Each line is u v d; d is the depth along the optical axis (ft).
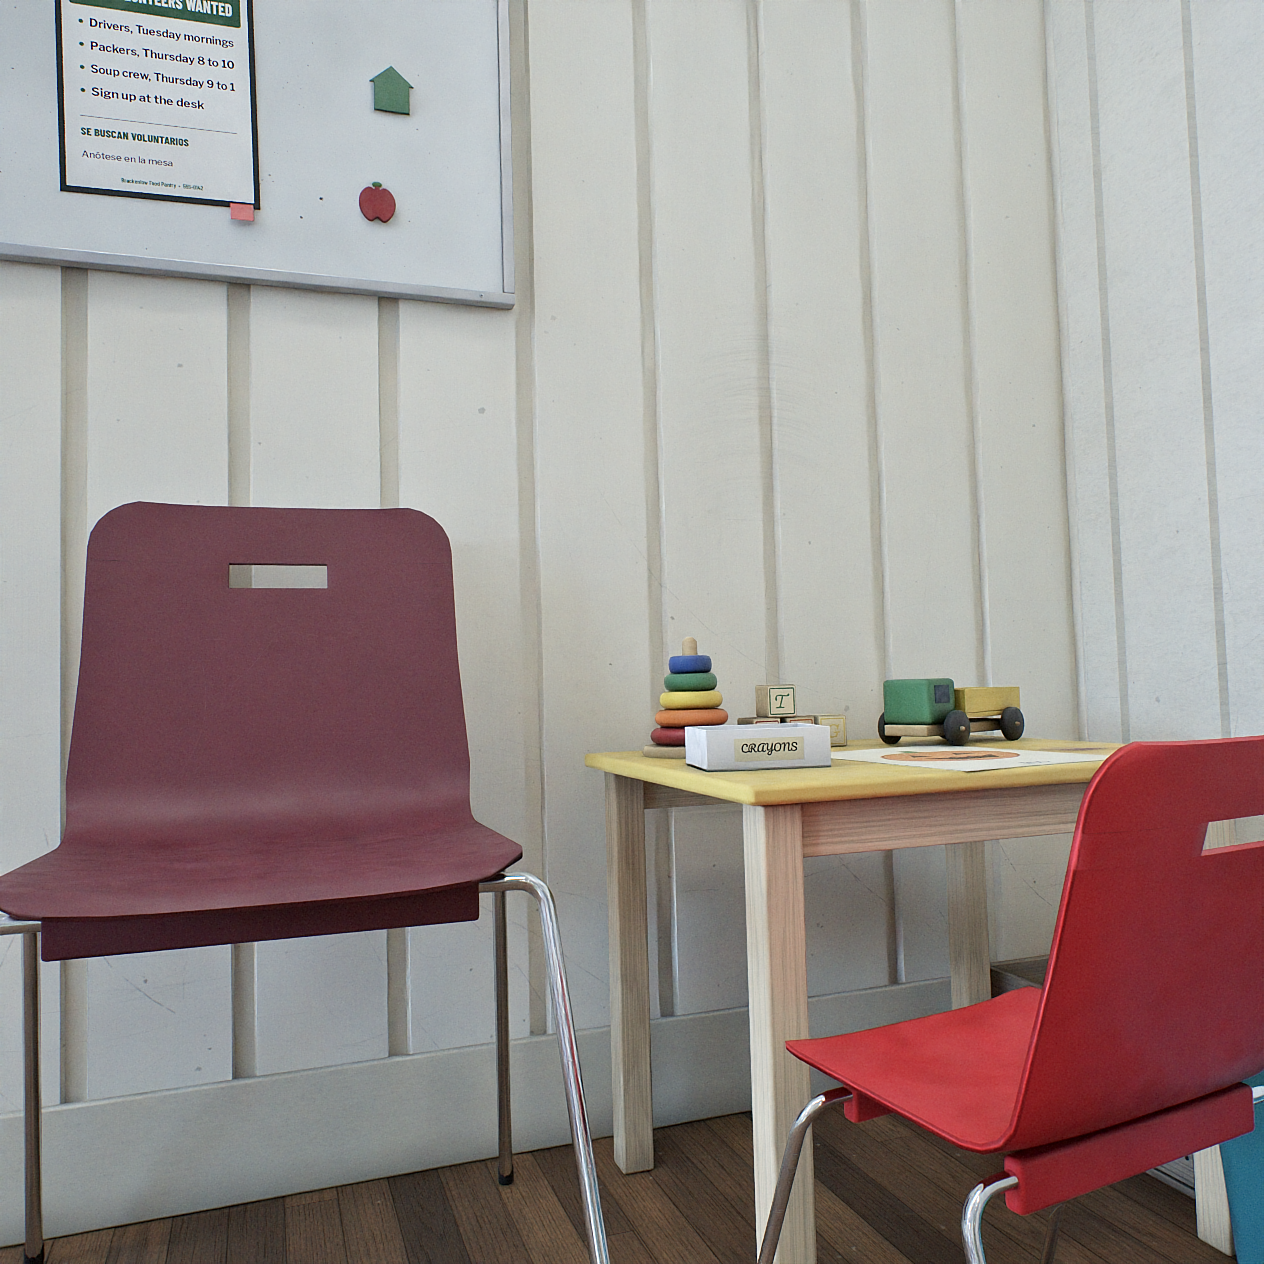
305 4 4.274
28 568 3.860
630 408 4.704
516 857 2.704
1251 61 4.544
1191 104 4.867
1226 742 1.921
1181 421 4.904
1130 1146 2.171
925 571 5.186
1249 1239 3.070
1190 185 4.846
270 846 3.238
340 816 3.564
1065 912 1.854
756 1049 2.974
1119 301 5.251
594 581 4.600
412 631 3.912
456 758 3.786
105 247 3.968
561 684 4.522
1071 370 5.566
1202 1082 2.167
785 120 5.063
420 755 3.766
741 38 5.007
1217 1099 2.312
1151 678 5.082
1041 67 5.680
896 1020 4.933
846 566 5.036
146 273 4.042
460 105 4.471
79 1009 3.874
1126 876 1.883
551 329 4.600
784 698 4.217
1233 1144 3.097
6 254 3.838
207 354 4.113
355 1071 4.102
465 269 4.437
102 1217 3.780
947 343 5.310
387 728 3.768
